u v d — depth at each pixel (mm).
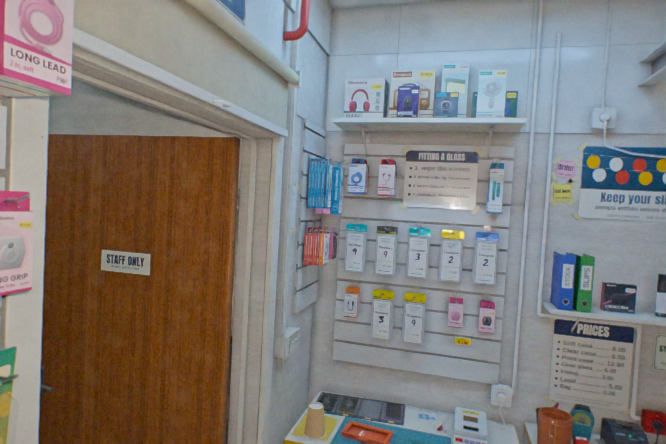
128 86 905
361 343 2079
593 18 1791
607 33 1776
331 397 2045
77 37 684
